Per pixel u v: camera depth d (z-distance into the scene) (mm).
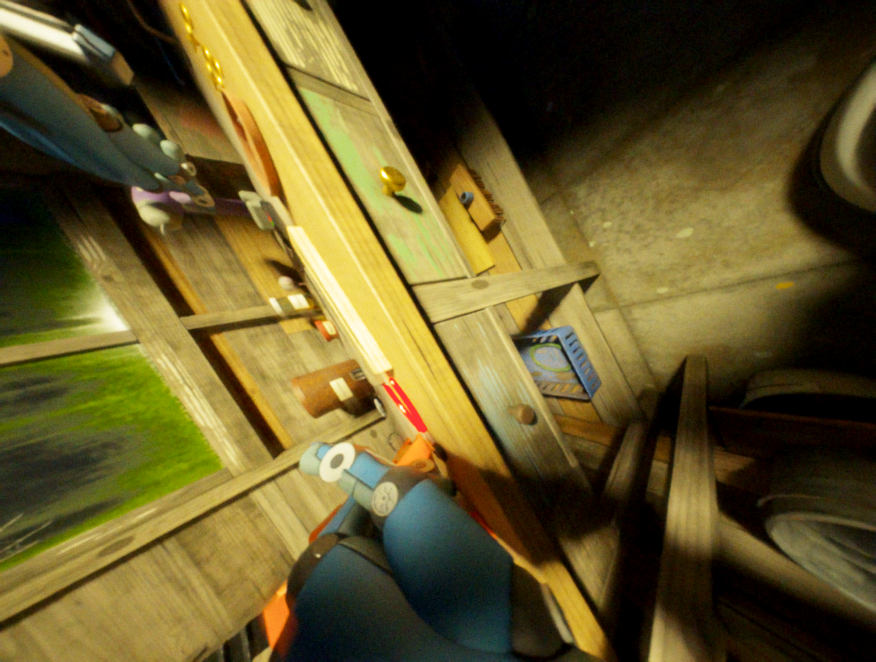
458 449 218
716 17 367
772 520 263
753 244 443
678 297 566
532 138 644
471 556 80
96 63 154
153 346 466
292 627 73
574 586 231
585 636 221
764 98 368
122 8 489
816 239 392
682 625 173
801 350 460
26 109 186
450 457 262
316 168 186
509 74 613
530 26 537
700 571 199
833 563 264
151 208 322
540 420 311
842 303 401
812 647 257
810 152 361
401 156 295
